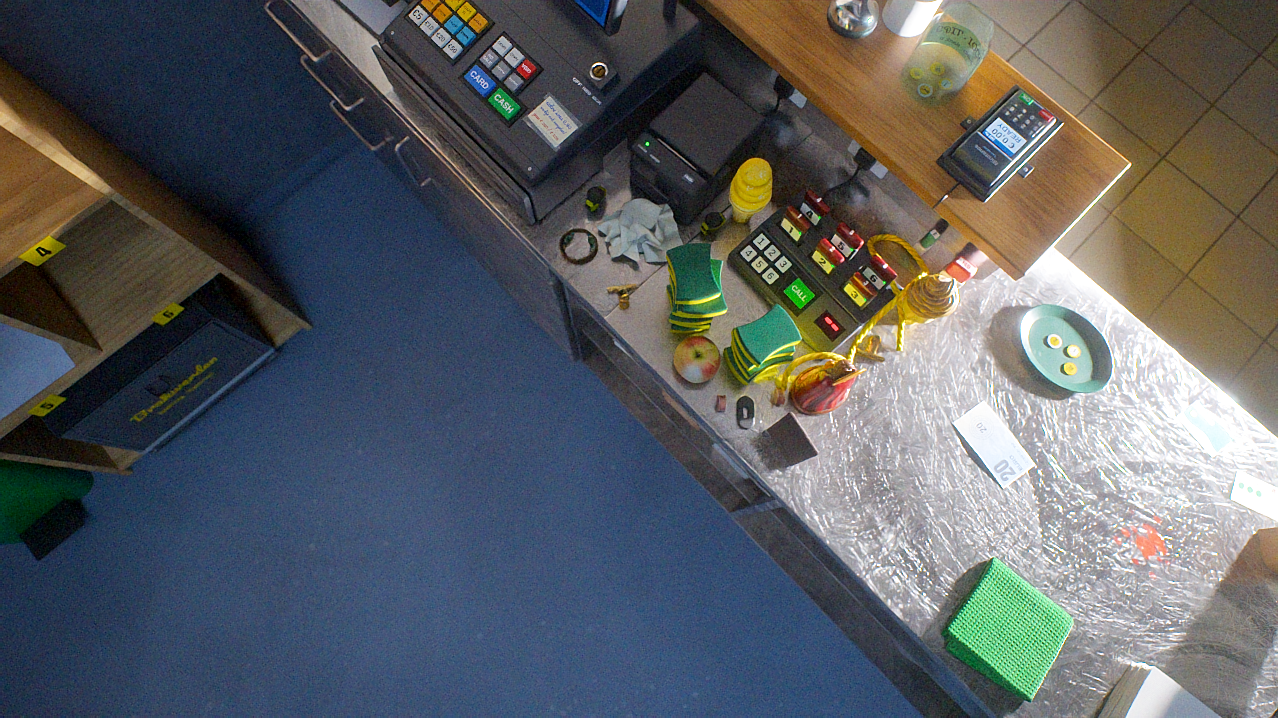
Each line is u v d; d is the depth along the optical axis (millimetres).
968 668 1151
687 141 1233
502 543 2058
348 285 2251
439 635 1987
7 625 1958
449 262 2283
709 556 2067
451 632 1990
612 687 1966
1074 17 2617
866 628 1917
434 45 1262
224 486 2075
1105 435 1261
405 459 2113
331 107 1880
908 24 1194
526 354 2210
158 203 1627
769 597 2042
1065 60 2566
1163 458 1253
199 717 1913
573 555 2055
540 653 1983
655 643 1999
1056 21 2610
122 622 1969
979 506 1221
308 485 2084
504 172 1239
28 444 1748
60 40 1483
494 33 1249
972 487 1229
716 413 1249
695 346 1213
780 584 2053
